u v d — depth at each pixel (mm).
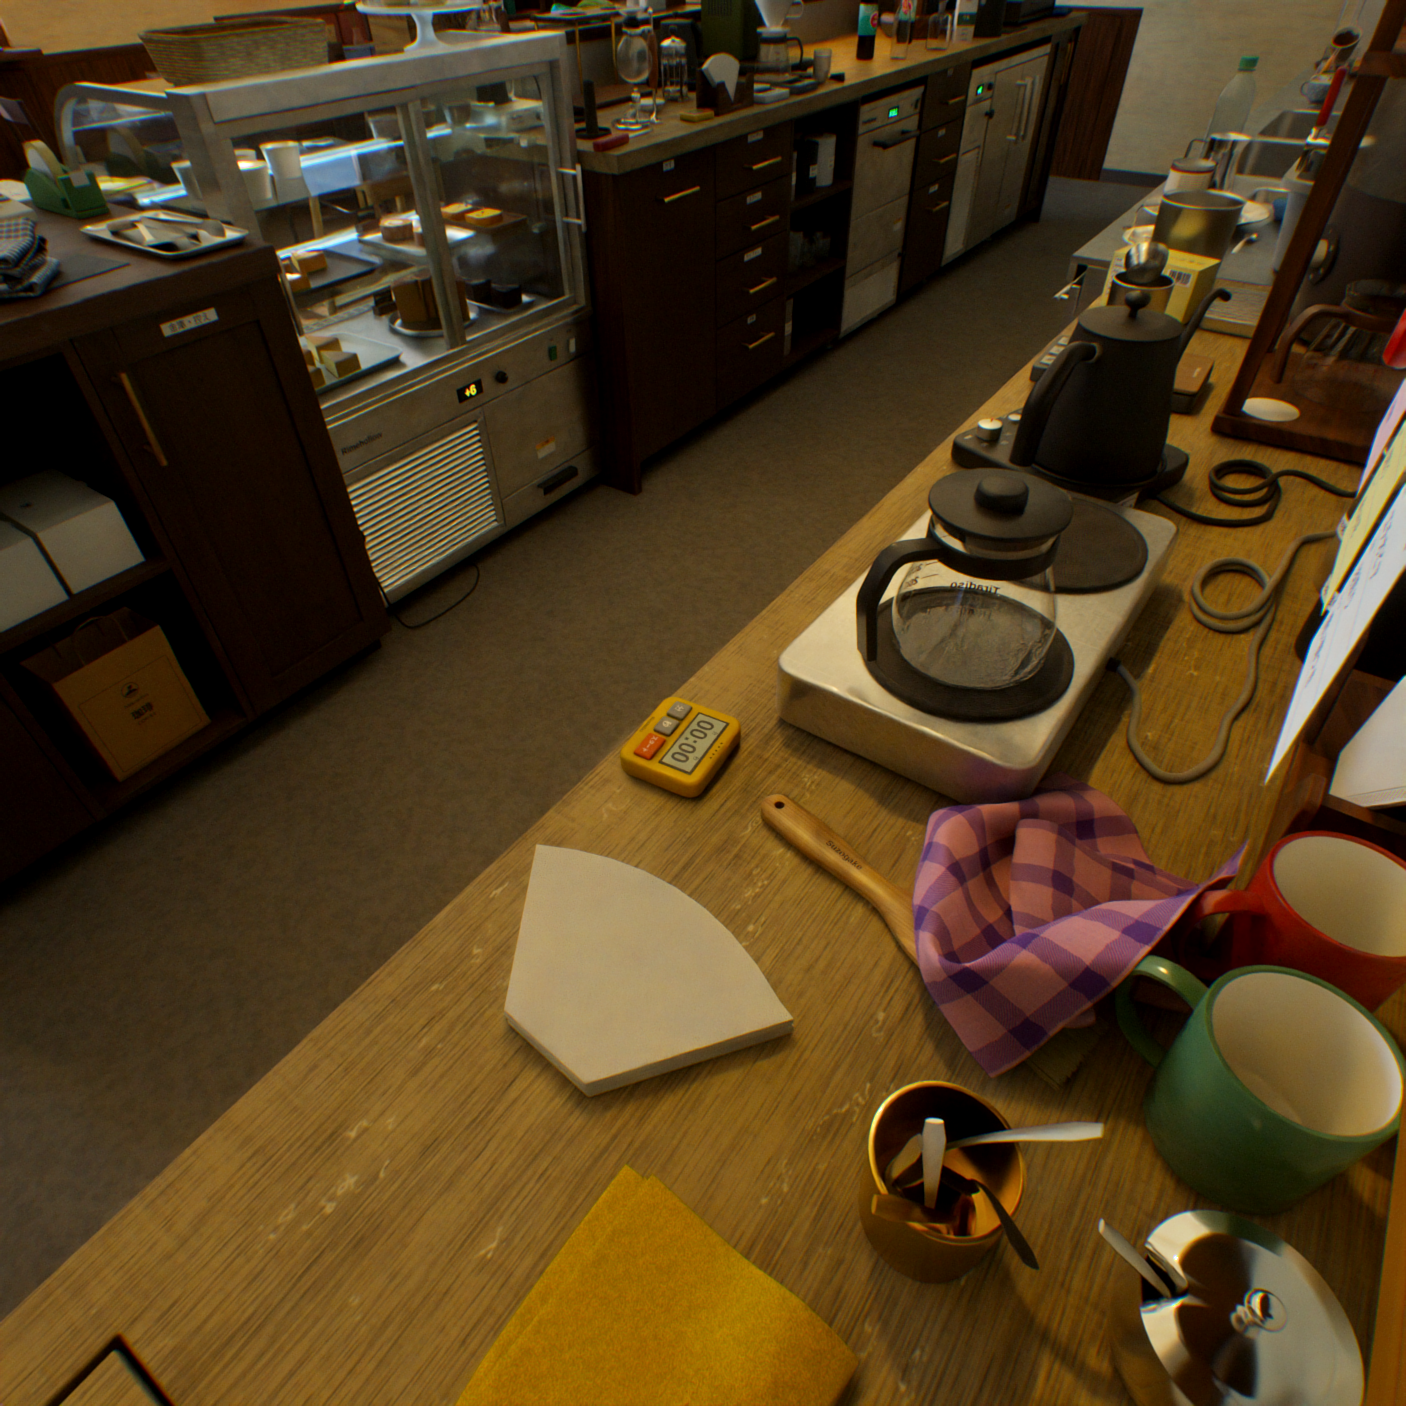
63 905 1586
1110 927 443
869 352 3416
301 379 1617
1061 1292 387
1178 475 885
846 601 669
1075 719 631
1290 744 190
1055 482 859
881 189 3193
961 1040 463
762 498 2607
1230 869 485
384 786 1785
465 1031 482
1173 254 1233
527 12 6032
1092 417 823
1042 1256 398
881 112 2988
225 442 1554
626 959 495
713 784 612
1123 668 655
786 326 3077
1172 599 761
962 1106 394
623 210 2152
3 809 1475
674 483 2683
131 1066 1363
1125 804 592
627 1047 457
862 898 541
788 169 2654
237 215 1514
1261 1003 417
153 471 1465
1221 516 858
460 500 2194
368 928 1539
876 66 2959
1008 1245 401
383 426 1920
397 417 1941
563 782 1784
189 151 1468
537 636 2139
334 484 1759
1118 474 845
